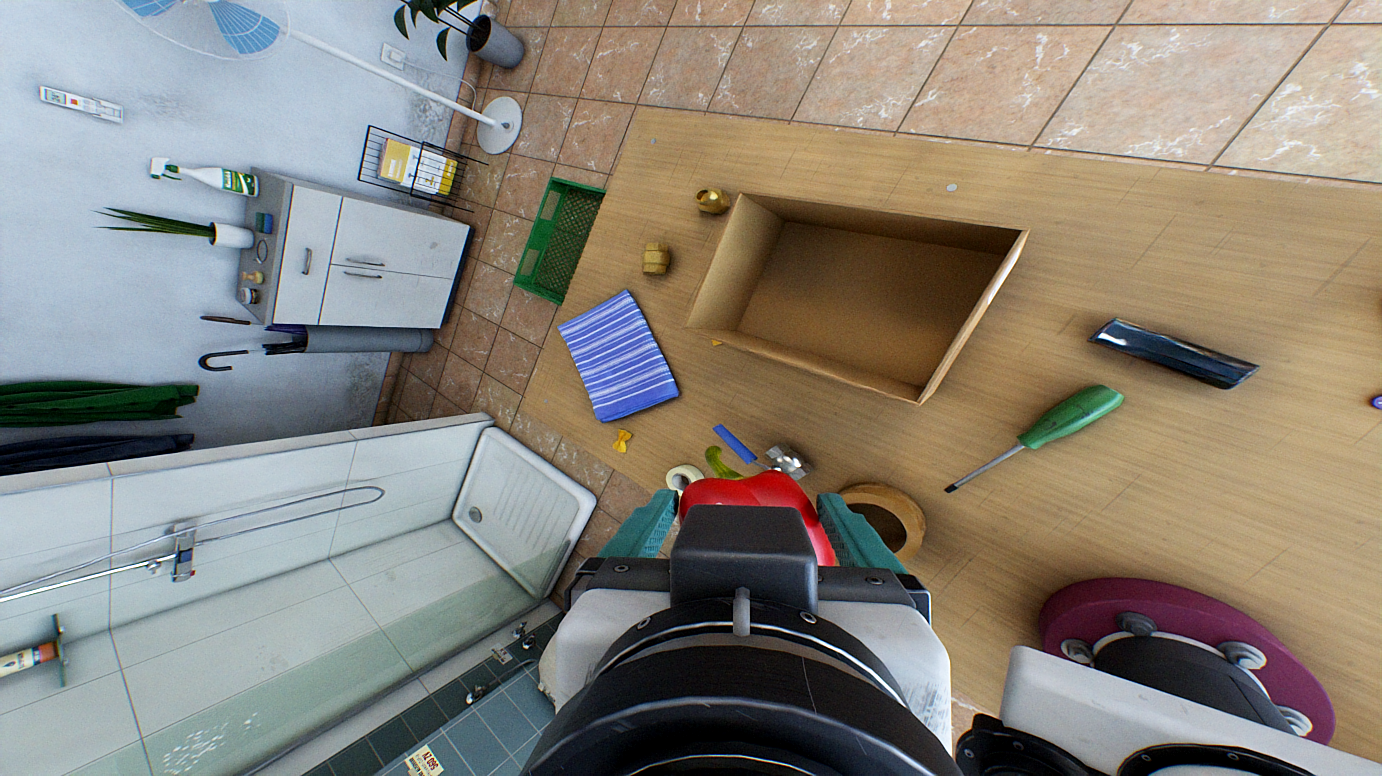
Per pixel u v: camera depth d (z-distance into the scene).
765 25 1.443
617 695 0.066
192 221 1.793
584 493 1.946
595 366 0.753
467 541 2.366
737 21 1.493
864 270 0.526
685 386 0.672
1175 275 0.395
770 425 0.604
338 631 1.732
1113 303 0.417
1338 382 0.351
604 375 0.743
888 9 1.256
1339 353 0.350
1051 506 0.450
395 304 2.174
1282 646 0.351
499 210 2.200
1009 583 0.472
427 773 1.273
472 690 1.667
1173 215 0.393
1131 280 0.410
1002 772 0.306
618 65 1.764
